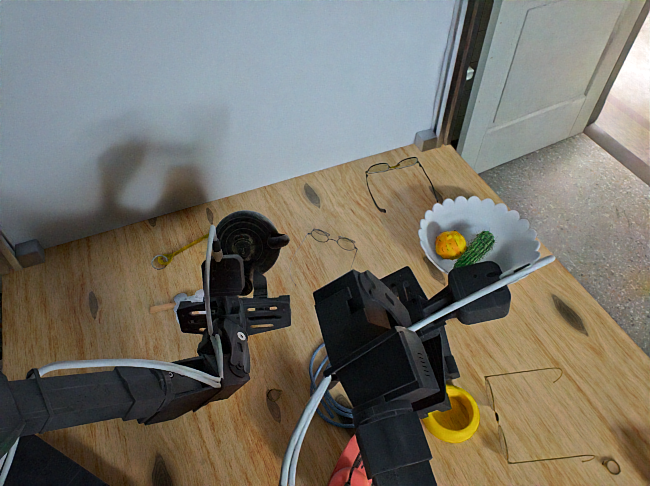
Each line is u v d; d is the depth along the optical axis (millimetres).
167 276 966
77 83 806
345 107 1062
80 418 424
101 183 956
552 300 928
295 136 1064
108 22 760
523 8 1854
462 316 438
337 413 790
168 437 767
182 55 842
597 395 809
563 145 2631
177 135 948
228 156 1031
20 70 759
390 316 446
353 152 1167
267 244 795
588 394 810
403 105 1124
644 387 817
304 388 818
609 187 2423
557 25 2002
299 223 1056
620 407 796
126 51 801
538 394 810
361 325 391
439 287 948
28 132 831
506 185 2434
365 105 1080
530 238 966
